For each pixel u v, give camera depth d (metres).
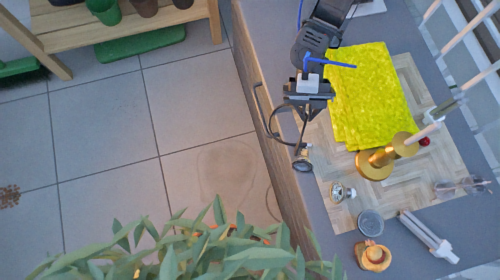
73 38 1.230
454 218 0.726
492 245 0.709
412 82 0.826
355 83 0.806
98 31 1.241
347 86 0.804
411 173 0.754
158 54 1.457
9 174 1.287
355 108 0.786
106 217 1.239
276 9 0.895
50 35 1.234
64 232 1.221
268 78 0.830
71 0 1.249
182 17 1.262
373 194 0.739
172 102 1.386
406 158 0.765
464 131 0.789
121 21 1.255
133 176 1.288
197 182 1.282
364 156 0.750
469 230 0.718
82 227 1.227
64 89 1.402
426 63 0.846
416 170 0.756
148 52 1.460
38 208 1.247
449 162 0.762
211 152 1.320
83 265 0.203
